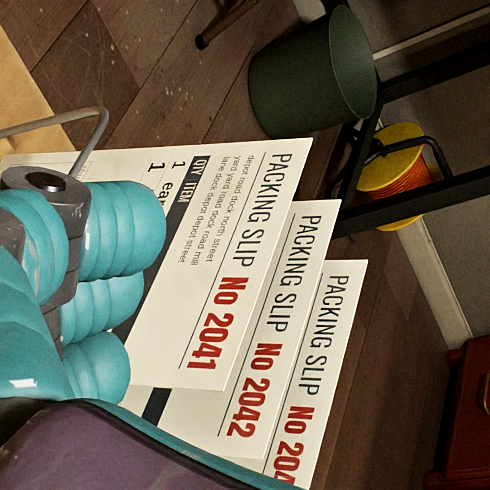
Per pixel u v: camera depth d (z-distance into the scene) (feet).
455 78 8.139
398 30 8.075
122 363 0.535
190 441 0.922
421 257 9.380
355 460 7.768
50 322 0.456
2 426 0.222
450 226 9.073
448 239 9.172
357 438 7.864
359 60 7.465
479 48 7.661
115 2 6.071
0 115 1.338
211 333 0.903
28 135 1.379
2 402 0.231
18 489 0.198
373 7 8.036
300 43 7.016
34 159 1.247
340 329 1.080
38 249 0.352
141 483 0.198
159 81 6.333
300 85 6.991
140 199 0.419
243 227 1.005
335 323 1.089
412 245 9.334
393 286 9.019
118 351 0.536
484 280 9.302
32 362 0.249
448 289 9.506
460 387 9.282
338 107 6.943
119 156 1.187
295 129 7.290
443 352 9.810
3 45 1.367
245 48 7.393
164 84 6.377
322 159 8.200
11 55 1.377
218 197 1.058
